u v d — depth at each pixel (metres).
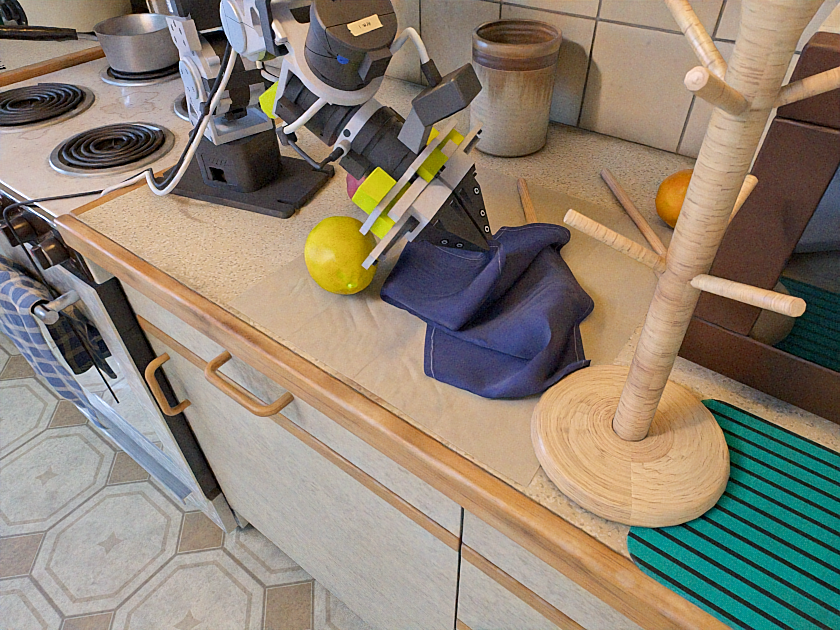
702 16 0.696
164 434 1.050
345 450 0.648
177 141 0.896
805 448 0.443
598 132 0.857
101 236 0.677
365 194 0.451
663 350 0.363
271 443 0.806
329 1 0.394
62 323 0.985
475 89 0.444
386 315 0.567
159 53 1.072
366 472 0.646
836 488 0.418
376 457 0.605
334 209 0.715
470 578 0.631
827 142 0.346
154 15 1.130
